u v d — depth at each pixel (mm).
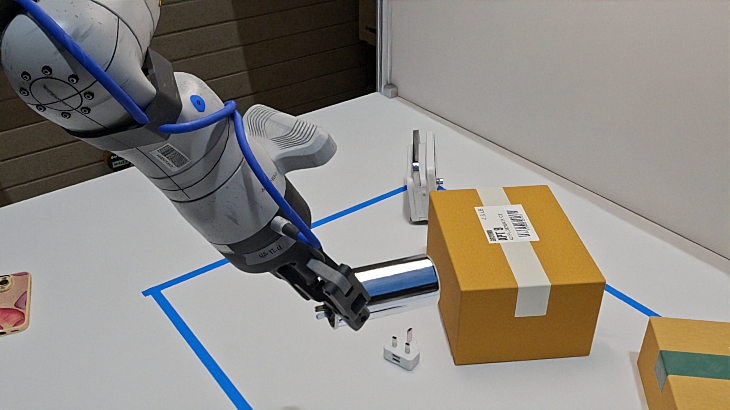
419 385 959
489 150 1550
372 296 611
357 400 937
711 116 1136
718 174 1160
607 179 1353
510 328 959
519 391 947
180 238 1270
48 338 1047
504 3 1417
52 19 332
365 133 1630
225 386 961
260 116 524
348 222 1309
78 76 346
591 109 1328
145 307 1106
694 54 1124
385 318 1078
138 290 1143
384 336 1043
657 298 1110
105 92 358
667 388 845
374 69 2933
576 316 957
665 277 1156
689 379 841
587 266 954
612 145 1316
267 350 1021
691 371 852
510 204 1092
